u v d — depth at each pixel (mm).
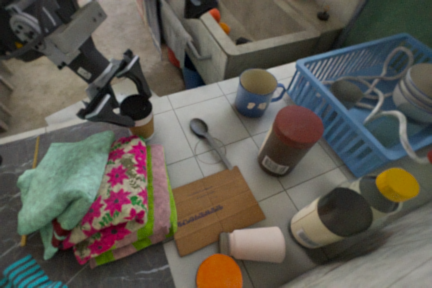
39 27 289
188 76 1563
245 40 992
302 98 562
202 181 469
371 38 767
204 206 440
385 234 367
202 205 441
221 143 529
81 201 342
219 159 505
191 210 435
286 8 898
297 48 811
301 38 788
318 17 839
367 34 775
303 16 865
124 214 349
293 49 806
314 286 271
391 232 359
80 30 303
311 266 398
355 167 479
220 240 377
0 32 342
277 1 926
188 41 861
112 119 389
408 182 226
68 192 339
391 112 451
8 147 489
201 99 601
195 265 388
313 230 341
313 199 467
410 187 223
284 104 610
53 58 338
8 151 483
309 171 502
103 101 368
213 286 287
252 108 545
